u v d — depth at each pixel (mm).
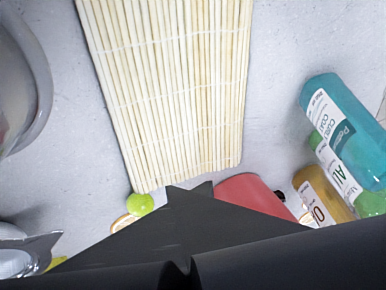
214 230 57
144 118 318
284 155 485
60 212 368
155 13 255
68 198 359
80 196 364
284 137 455
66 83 271
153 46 274
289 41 343
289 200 592
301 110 430
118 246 53
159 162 366
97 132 317
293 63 367
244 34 302
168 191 88
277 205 439
